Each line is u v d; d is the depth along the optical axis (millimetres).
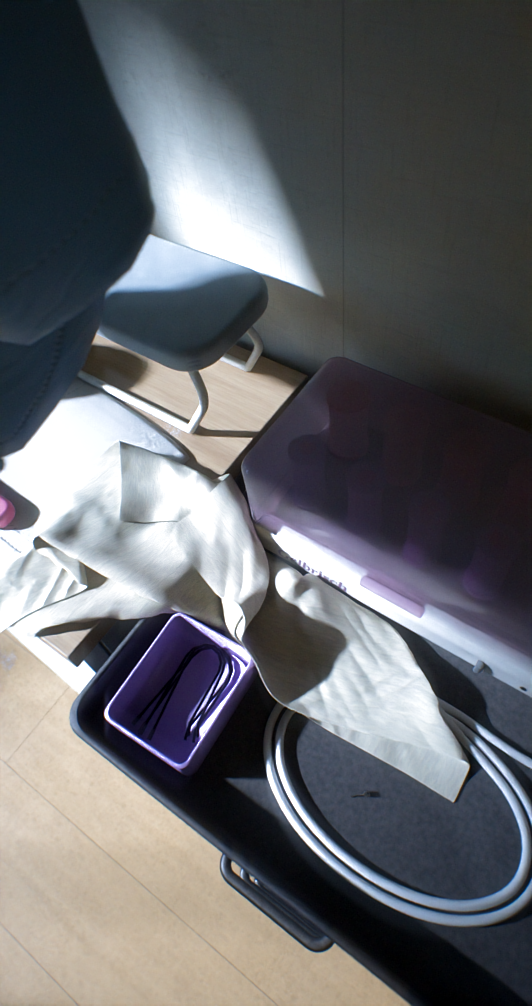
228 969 1059
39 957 1095
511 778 429
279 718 473
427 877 408
